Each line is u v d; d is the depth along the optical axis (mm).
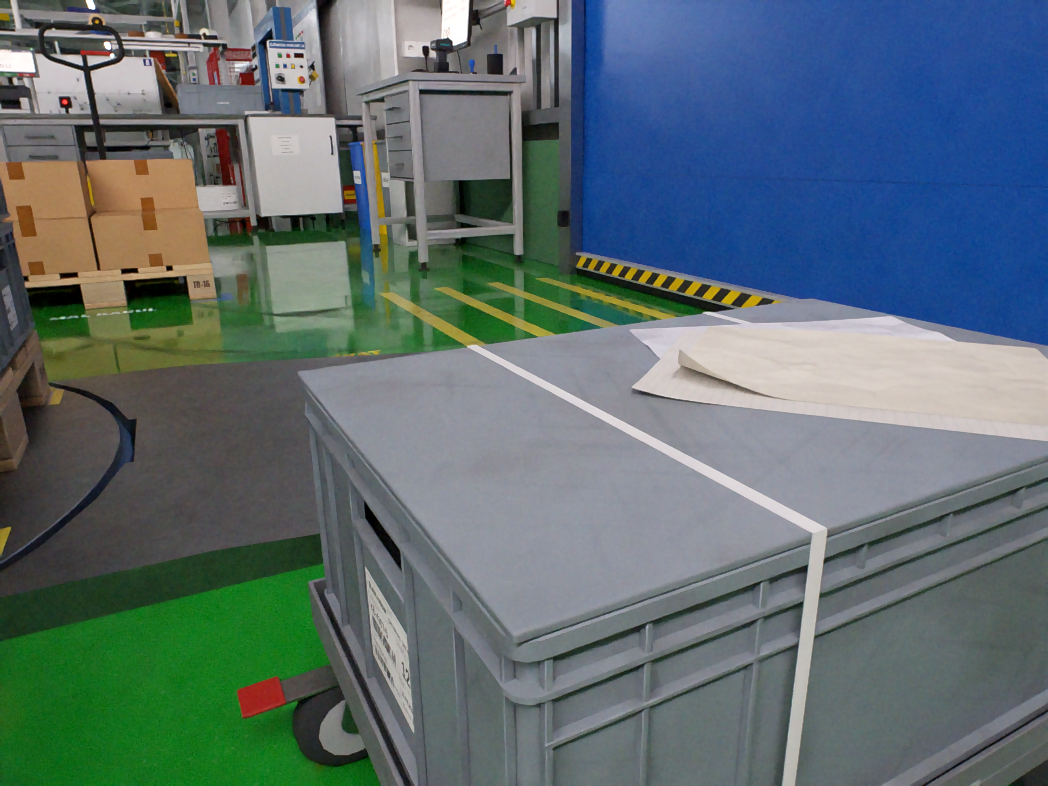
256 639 873
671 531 344
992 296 1721
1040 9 1547
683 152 2656
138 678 811
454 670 352
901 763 457
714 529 345
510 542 337
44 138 4984
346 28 7043
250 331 2414
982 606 450
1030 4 1562
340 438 494
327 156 5673
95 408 1514
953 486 386
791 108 2182
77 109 6928
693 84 2554
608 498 378
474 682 345
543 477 403
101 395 1597
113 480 1173
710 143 2521
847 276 2083
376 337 2305
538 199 3730
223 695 783
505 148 3664
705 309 2609
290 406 1549
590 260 3257
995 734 493
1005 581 455
